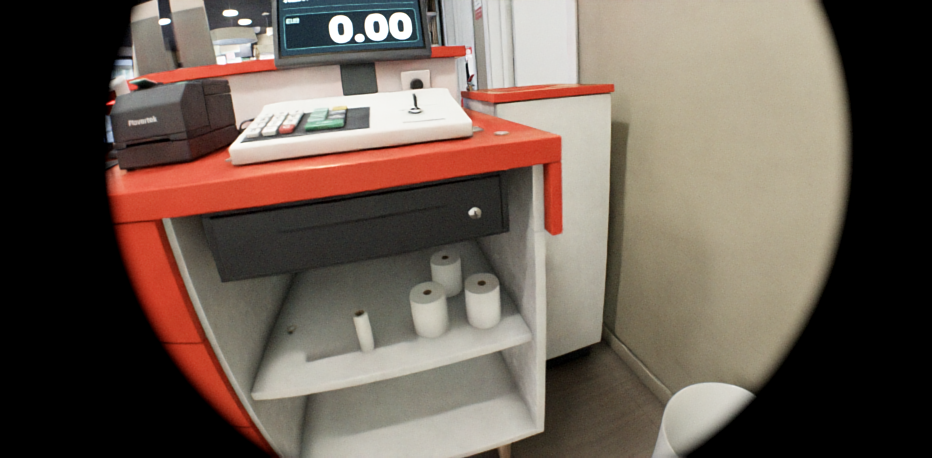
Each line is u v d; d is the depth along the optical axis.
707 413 0.630
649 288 0.917
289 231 0.398
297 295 0.729
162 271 0.354
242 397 0.432
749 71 0.572
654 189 0.864
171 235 0.367
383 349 0.565
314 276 0.807
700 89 0.687
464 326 0.615
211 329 0.403
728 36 0.602
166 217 0.342
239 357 0.459
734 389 0.591
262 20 6.065
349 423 0.648
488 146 0.441
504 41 2.007
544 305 0.553
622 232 1.017
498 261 0.743
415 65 0.912
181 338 0.373
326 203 0.406
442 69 0.935
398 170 0.412
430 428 0.639
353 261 0.435
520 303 0.630
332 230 0.414
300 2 0.590
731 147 0.632
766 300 0.569
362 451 0.581
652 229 0.886
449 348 0.562
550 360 1.043
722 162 0.656
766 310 0.568
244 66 0.771
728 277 0.660
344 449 0.583
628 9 0.863
